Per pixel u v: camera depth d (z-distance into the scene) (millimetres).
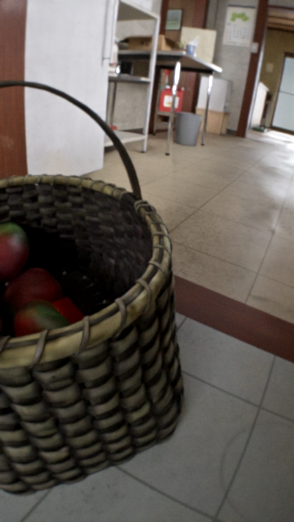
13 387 191
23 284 478
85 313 560
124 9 1194
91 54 913
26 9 553
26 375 191
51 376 198
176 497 289
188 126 2147
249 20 2573
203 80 2968
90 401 239
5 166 749
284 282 722
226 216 1054
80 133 1062
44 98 838
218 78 2871
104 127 308
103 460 295
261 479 309
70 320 403
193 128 2161
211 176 1512
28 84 242
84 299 594
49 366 196
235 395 431
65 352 186
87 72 942
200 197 1198
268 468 322
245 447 352
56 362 197
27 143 864
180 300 627
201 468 325
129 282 541
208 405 414
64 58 823
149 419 300
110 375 242
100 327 201
